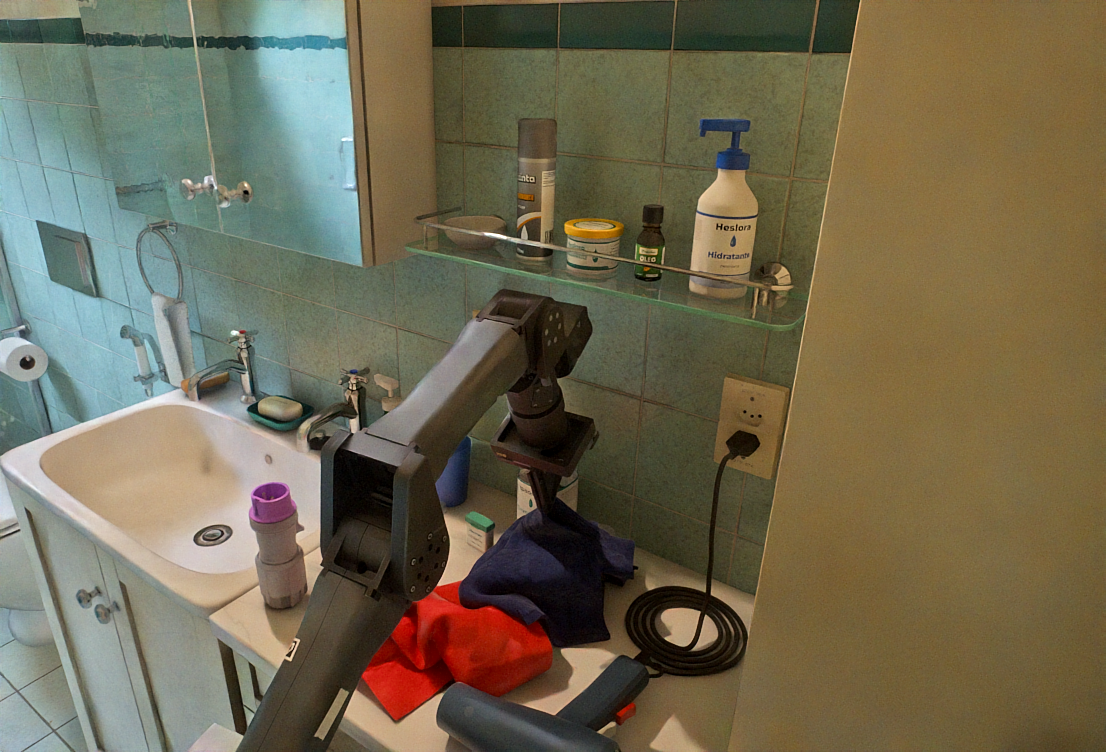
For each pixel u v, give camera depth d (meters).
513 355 0.664
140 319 1.766
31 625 1.975
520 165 0.878
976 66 0.403
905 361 0.473
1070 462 0.436
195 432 1.486
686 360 0.930
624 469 1.043
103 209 1.703
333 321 1.327
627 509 1.064
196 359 1.665
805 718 0.607
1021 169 0.406
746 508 0.946
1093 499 0.435
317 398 1.432
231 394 1.518
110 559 1.105
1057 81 0.385
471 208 1.057
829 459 0.524
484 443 1.195
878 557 0.526
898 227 0.451
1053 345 0.423
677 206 0.872
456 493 1.146
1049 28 0.380
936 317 0.454
